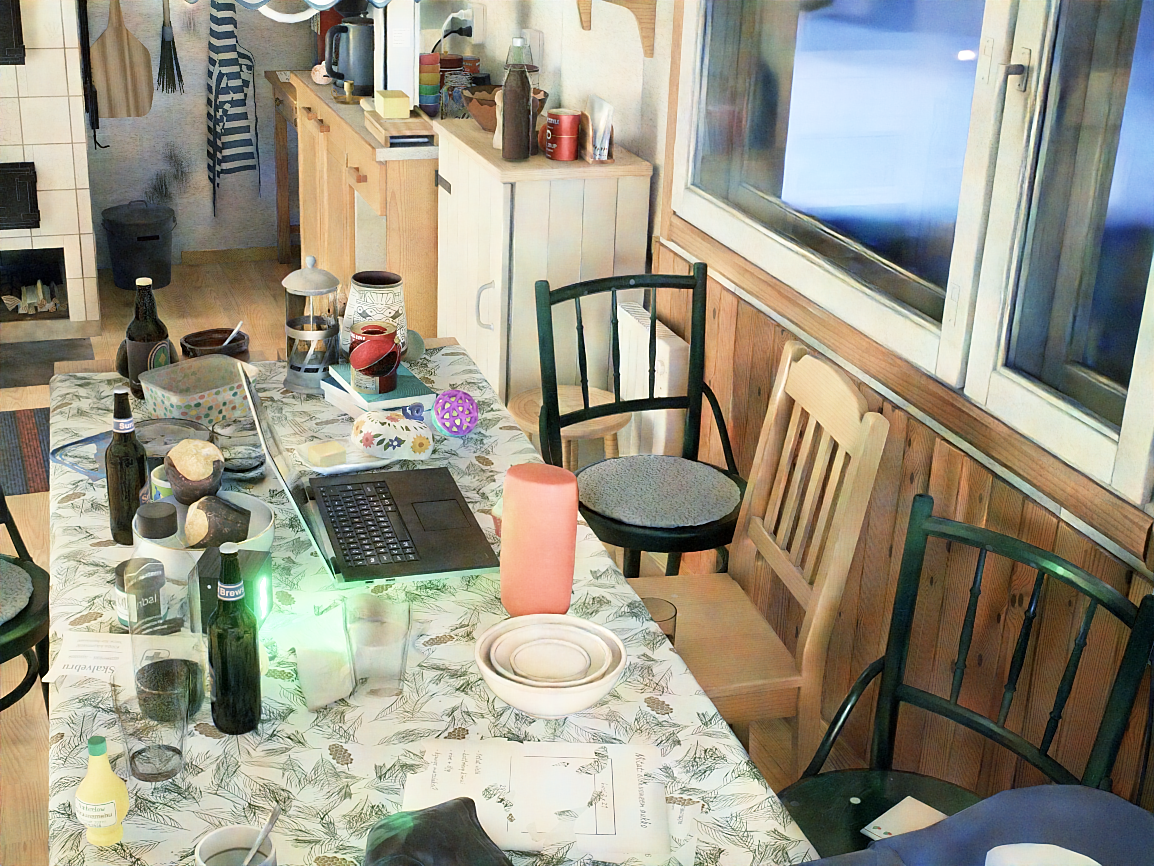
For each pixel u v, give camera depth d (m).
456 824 1.685
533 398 3.822
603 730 1.948
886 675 2.389
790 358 2.831
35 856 2.863
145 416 2.819
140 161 6.071
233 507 2.303
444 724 1.946
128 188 6.094
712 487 3.308
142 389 2.878
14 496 4.249
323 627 2.137
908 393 2.829
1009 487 2.569
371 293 2.965
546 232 3.800
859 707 3.111
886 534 2.950
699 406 3.477
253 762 1.855
